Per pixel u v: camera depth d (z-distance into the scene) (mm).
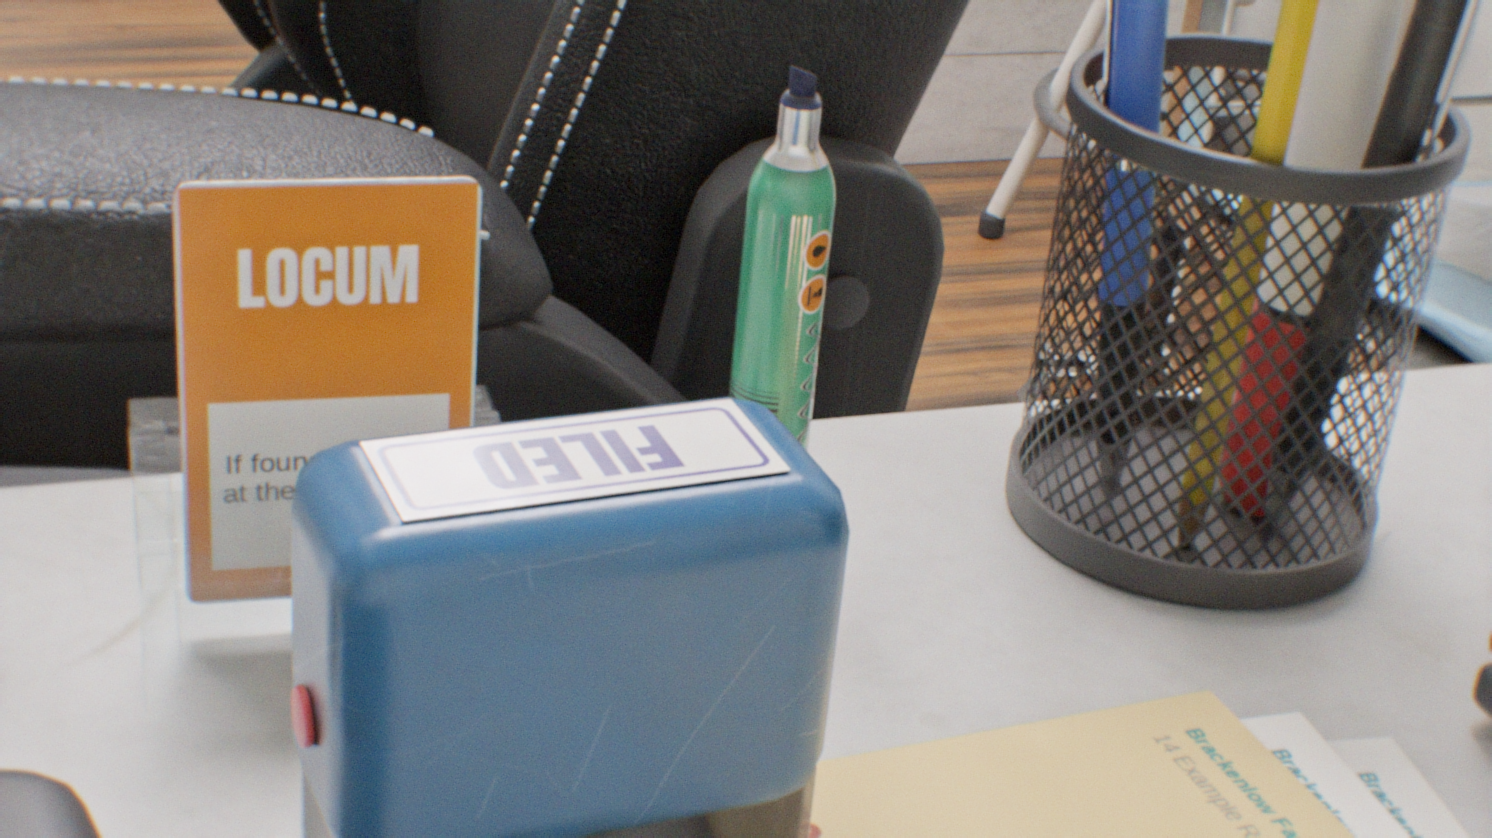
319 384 431
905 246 637
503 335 564
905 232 635
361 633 307
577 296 672
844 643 466
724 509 322
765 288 452
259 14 1050
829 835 404
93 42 2850
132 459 548
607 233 662
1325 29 471
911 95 660
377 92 1021
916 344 654
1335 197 446
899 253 637
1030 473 530
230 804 404
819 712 344
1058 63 2739
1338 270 475
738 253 621
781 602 329
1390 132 458
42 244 495
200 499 436
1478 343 1667
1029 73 2732
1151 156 454
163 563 470
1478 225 1902
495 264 540
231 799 405
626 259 665
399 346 432
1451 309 1752
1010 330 2354
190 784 408
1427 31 447
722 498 323
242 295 419
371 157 544
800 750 345
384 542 306
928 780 421
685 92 641
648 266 665
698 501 322
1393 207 466
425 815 322
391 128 569
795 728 342
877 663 461
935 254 642
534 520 313
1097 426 505
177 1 3011
